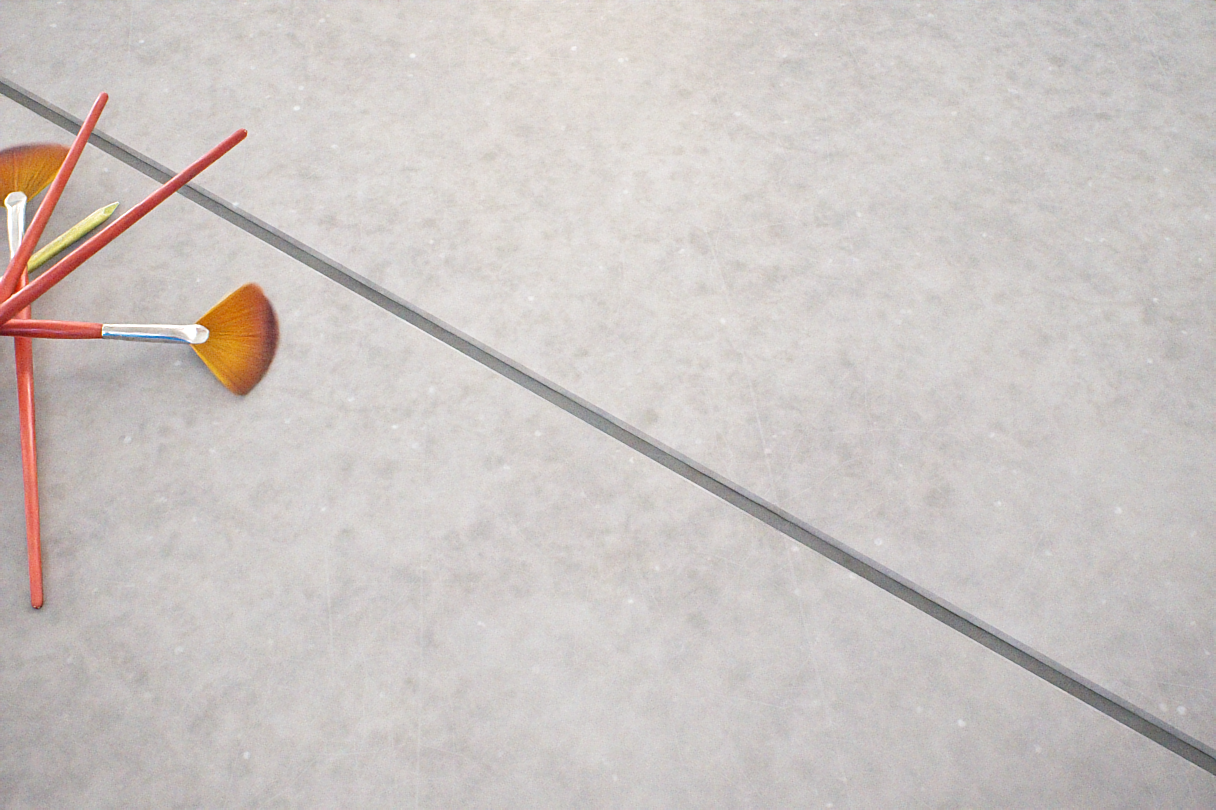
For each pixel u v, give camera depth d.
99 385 0.452
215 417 0.444
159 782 0.376
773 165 0.505
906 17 0.551
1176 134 0.512
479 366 0.455
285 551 0.416
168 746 0.382
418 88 0.531
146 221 0.493
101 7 0.560
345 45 0.545
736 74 0.533
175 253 0.484
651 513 0.422
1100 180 0.499
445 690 0.390
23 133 0.519
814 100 0.525
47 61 0.542
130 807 0.372
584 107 0.524
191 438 0.440
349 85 0.532
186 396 0.449
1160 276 0.473
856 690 0.389
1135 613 0.401
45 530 0.421
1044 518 0.420
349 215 0.494
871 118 0.519
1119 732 0.381
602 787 0.374
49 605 0.407
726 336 0.461
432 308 0.469
